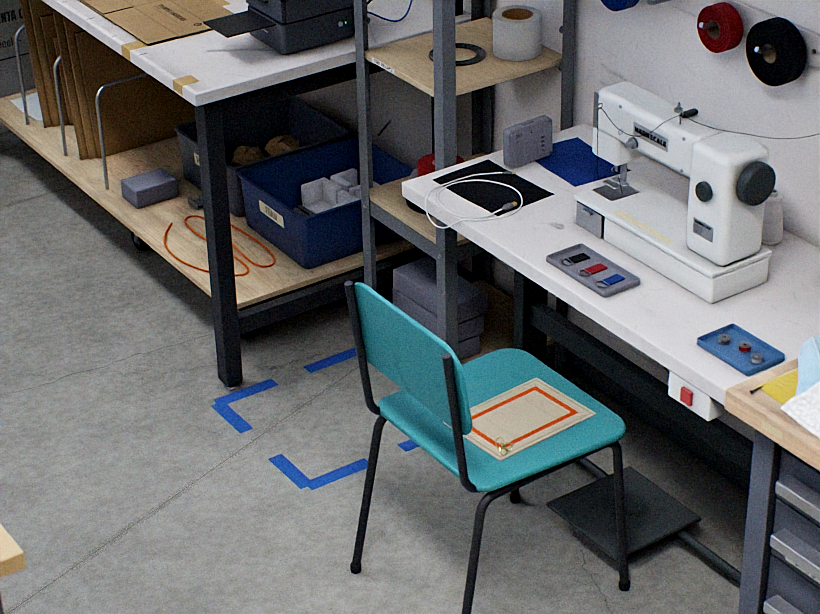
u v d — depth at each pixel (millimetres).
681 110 3802
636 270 3886
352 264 5021
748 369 3512
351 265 5020
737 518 4369
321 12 4583
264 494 4491
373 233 4850
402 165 5163
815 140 3879
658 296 3790
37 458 4643
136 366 5013
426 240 4567
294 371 4974
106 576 4227
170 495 4495
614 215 3945
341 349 5068
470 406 4000
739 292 3791
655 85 4272
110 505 4464
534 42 4465
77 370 5001
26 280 5440
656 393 4221
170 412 4813
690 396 3571
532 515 4395
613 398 4815
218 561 4267
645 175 4275
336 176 5292
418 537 4330
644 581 4172
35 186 5981
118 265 5509
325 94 5633
